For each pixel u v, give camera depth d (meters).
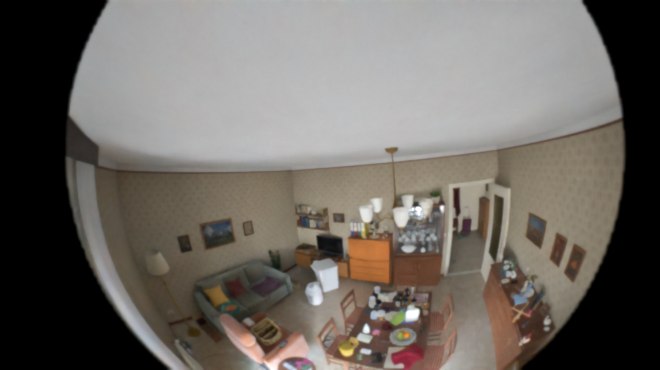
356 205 3.853
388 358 0.760
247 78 0.227
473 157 2.881
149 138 0.378
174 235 1.621
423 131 0.795
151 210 1.347
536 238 1.056
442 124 0.655
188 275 1.565
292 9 0.121
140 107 0.179
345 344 0.970
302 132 0.640
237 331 0.817
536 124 0.665
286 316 2.063
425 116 0.527
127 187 0.997
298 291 2.927
